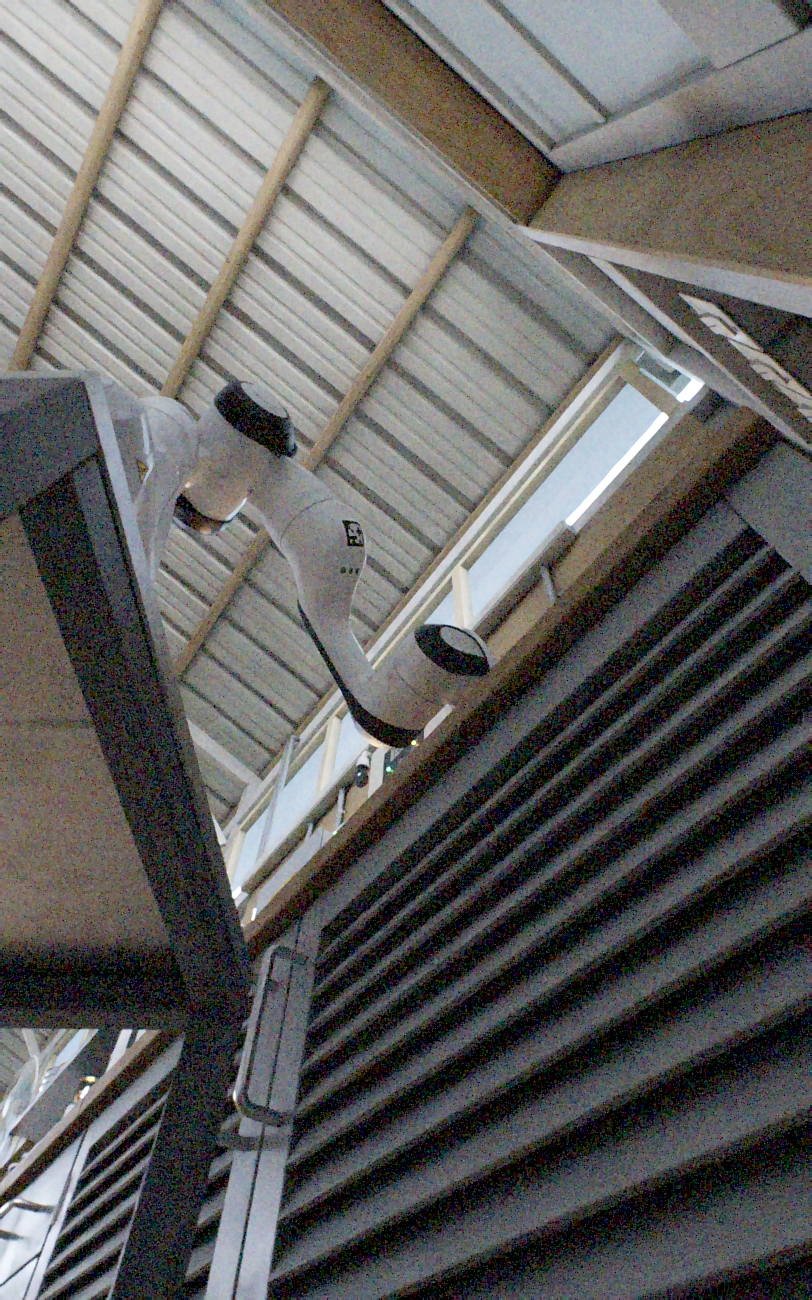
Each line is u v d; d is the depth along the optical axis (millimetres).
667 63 646
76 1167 880
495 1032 363
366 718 883
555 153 1253
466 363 2790
